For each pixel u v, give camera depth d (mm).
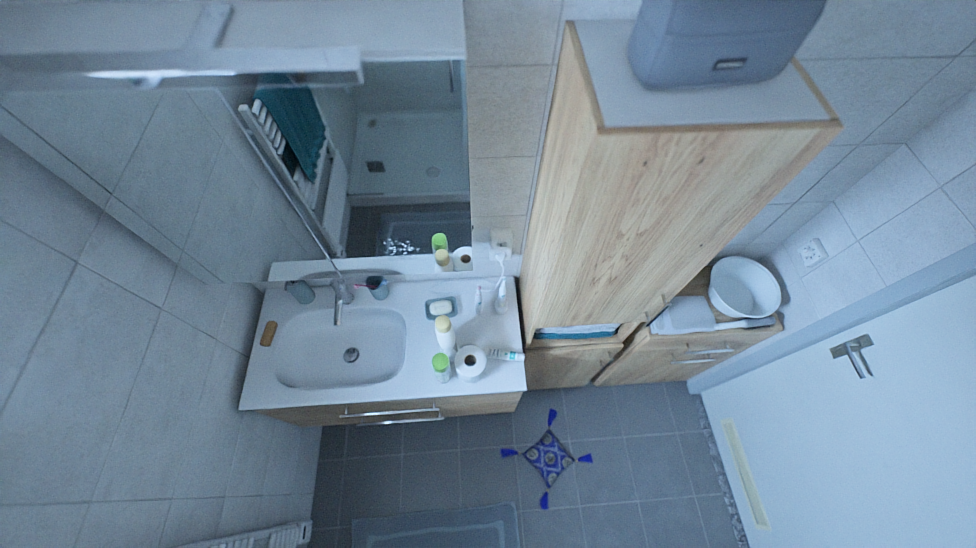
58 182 809
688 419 2165
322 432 2086
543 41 759
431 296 1545
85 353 847
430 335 1466
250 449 1439
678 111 610
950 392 1052
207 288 1249
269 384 1365
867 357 1269
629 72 655
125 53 535
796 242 1459
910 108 975
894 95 936
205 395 1215
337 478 1983
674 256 929
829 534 1442
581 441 2096
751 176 692
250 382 1367
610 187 690
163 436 1045
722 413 2035
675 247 892
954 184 979
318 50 549
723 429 2027
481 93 850
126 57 531
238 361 1394
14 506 705
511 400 1592
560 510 1940
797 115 613
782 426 1638
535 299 1228
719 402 2055
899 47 826
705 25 540
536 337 1533
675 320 1498
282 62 534
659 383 2257
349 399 1347
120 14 631
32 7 634
